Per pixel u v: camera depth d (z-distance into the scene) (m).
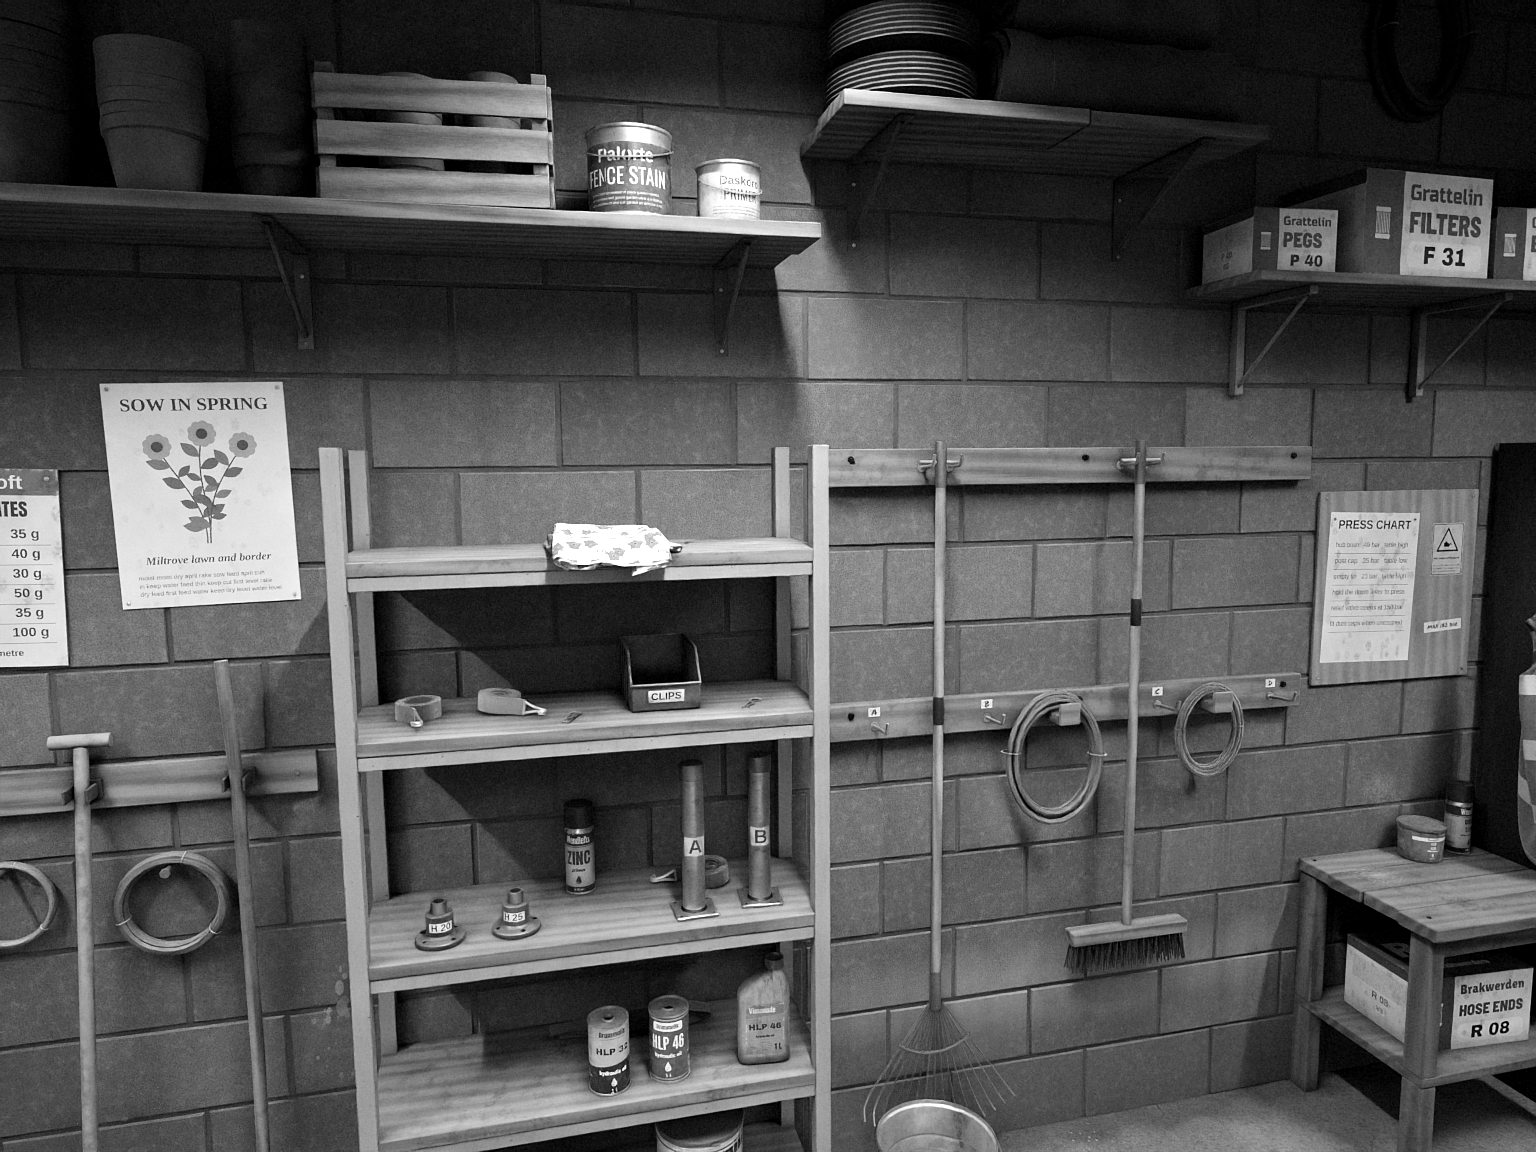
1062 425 2.516
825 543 2.030
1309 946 2.809
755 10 2.229
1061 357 2.497
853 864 2.508
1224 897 2.786
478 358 2.163
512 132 1.820
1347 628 2.777
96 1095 2.007
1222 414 2.625
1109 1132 2.689
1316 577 2.736
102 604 2.038
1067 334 2.494
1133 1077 2.775
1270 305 2.627
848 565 2.417
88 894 2.011
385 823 2.180
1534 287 2.455
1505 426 2.853
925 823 2.540
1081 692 2.563
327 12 2.025
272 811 2.158
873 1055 2.572
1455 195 2.396
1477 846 2.937
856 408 2.381
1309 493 2.715
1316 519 2.730
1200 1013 2.808
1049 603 2.559
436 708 2.033
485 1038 2.289
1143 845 2.704
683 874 2.112
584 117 2.164
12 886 2.051
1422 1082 2.464
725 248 2.063
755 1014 2.163
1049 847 2.633
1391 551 2.786
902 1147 2.405
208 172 2.008
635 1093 2.084
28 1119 2.104
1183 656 2.673
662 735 1.994
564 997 2.358
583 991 2.367
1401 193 2.349
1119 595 2.607
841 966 2.524
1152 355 2.557
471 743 1.903
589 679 2.294
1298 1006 2.858
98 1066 2.126
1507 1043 2.612
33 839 2.052
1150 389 2.566
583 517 2.253
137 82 1.713
